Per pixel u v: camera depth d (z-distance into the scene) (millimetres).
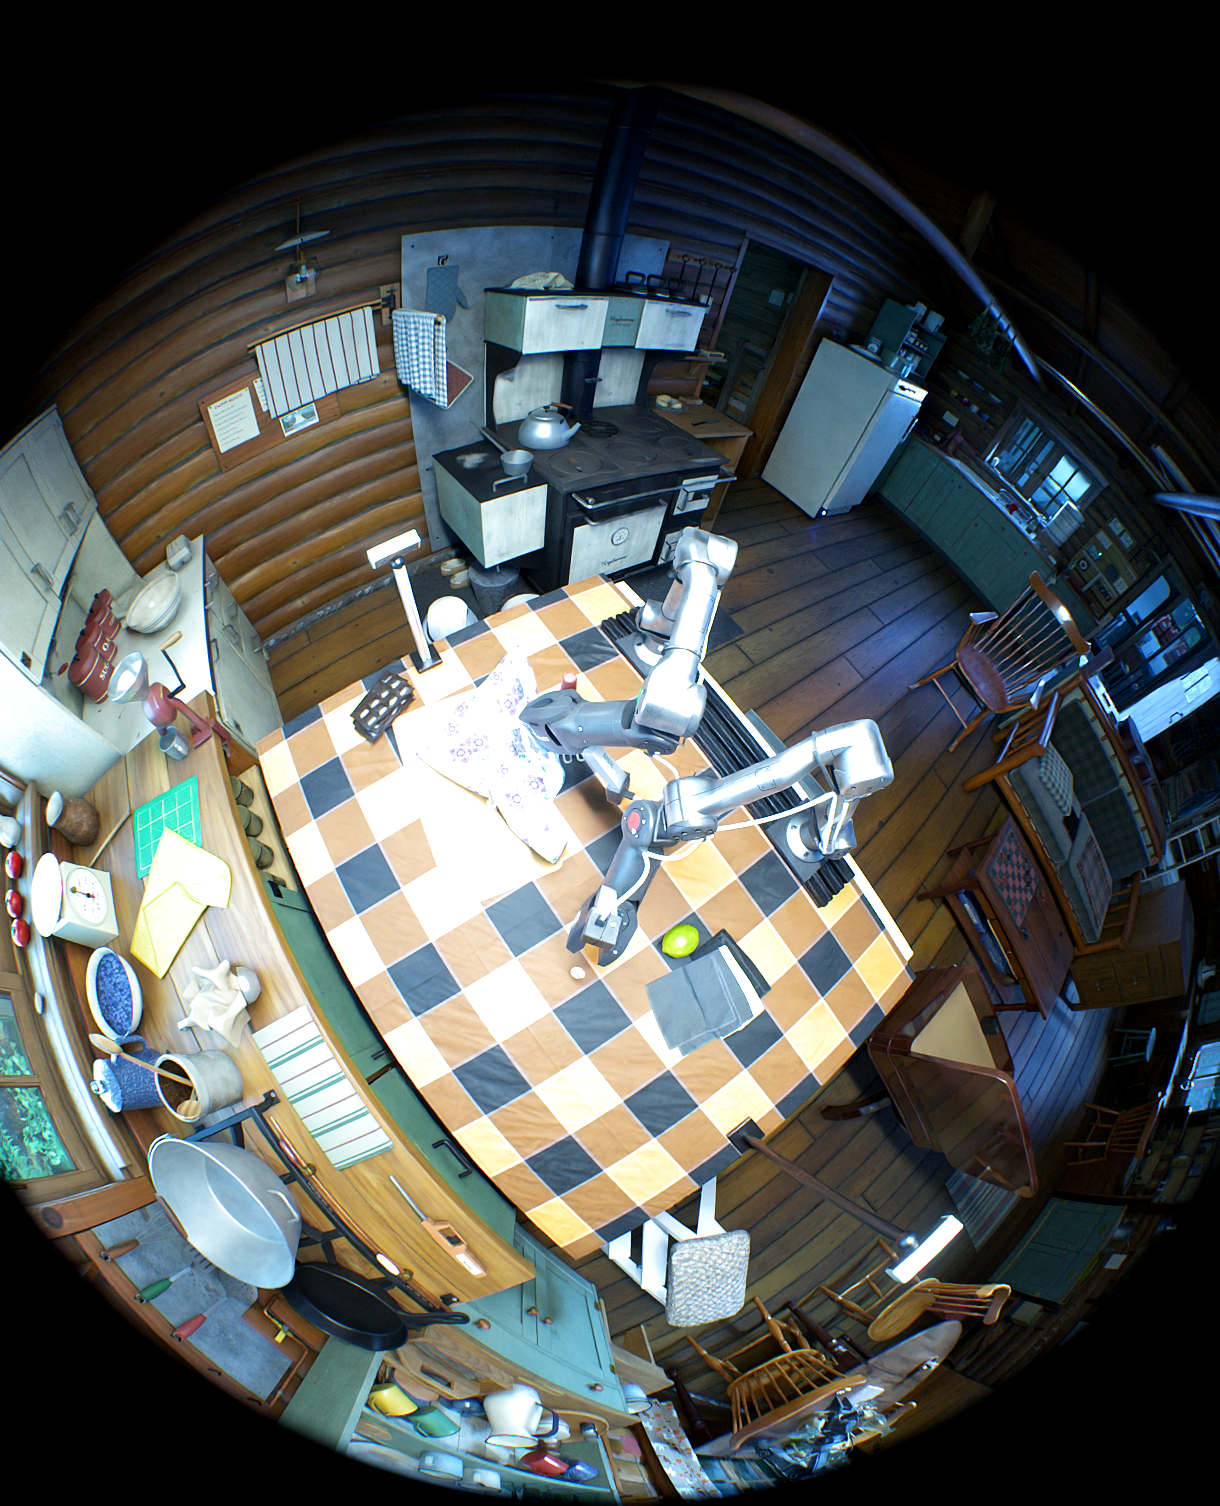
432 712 890
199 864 659
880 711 2209
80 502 439
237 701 1093
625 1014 739
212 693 857
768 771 480
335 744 836
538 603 1036
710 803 538
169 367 393
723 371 3072
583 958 766
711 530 2552
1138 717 2009
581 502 1344
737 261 1021
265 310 477
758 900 850
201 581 959
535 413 1320
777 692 2122
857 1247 1129
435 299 796
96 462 428
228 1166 314
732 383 2447
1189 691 1472
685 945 745
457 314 926
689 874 850
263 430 907
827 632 2362
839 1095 1457
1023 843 1513
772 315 2318
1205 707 1316
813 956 822
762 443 2593
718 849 876
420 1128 710
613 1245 979
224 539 1168
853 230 717
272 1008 603
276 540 1369
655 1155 643
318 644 1859
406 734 865
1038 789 1721
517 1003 720
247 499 1109
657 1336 892
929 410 2506
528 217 594
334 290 573
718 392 2870
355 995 910
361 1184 507
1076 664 1715
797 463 2594
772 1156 549
